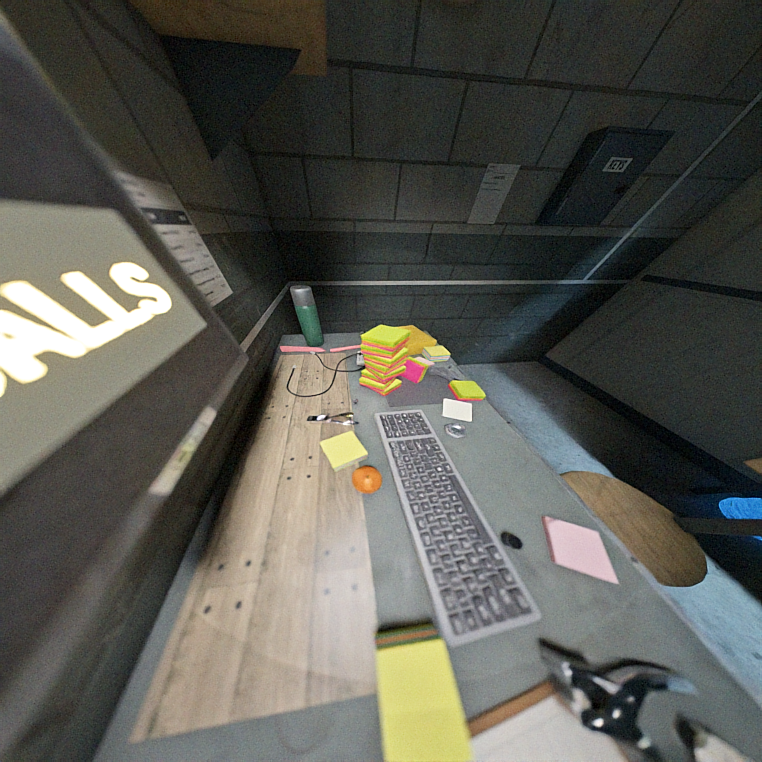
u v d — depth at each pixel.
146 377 0.166
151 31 0.330
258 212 0.740
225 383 0.275
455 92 0.643
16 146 0.109
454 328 1.511
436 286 1.207
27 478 0.101
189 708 0.195
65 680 0.166
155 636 0.230
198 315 0.234
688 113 0.729
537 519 0.329
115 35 0.268
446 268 1.121
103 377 0.136
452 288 1.228
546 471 0.395
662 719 0.195
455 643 0.219
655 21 0.576
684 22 0.582
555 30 0.573
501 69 0.617
